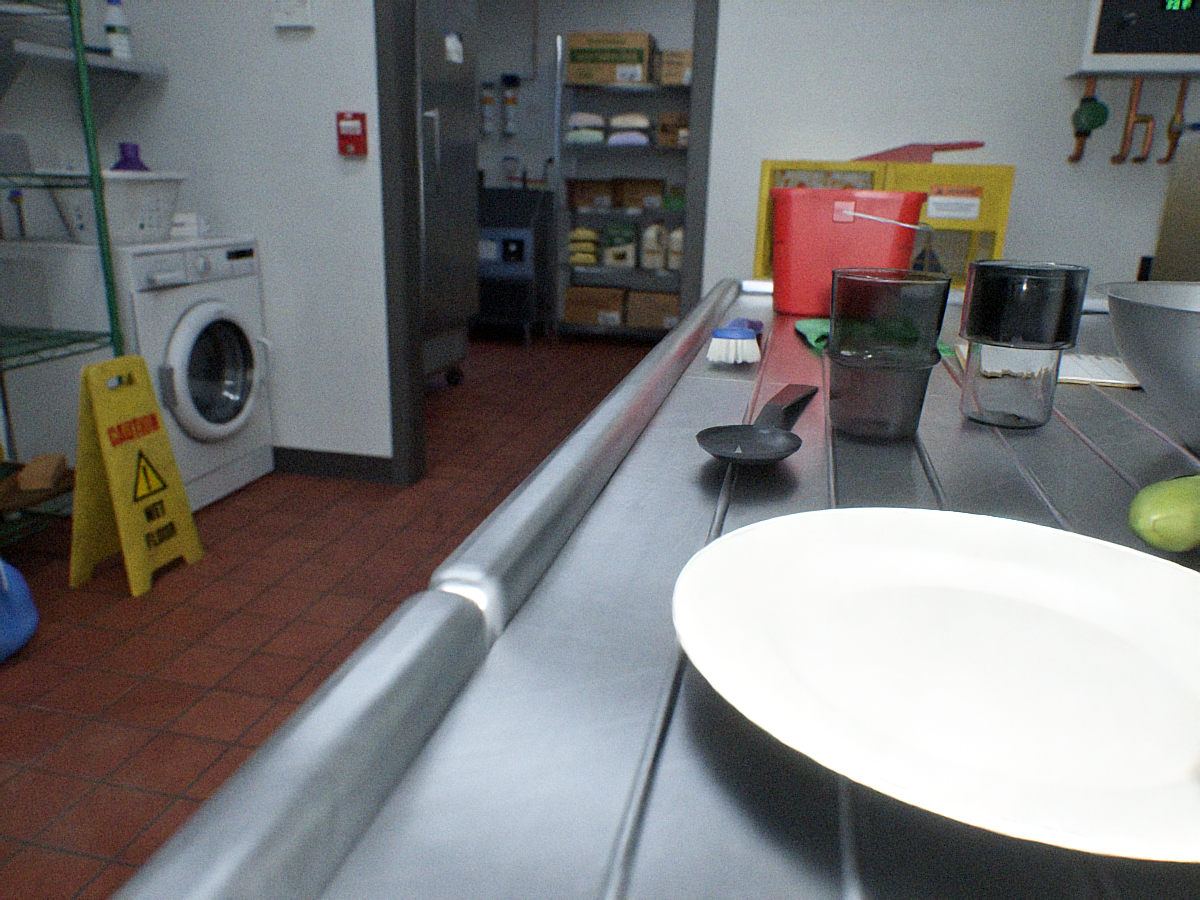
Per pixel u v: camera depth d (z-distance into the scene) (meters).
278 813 0.216
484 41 5.928
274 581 2.417
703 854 0.235
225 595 2.330
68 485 2.423
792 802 0.256
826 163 2.206
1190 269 1.184
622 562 0.413
